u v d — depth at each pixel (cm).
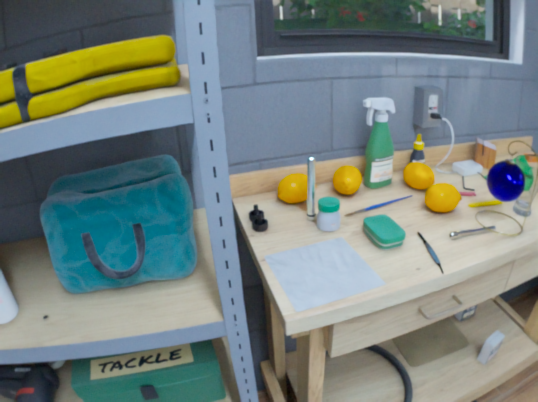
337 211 81.4
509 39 112.2
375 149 95.5
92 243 63.3
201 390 82.7
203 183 50.4
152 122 45.1
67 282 65.6
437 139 112.6
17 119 40.4
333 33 95.8
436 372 118.7
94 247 63.6
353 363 127.8
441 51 107.4
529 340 122.6
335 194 98.7
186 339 62.1
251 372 70.2
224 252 56.0
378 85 99.0
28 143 41.0
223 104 90.0
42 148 41.9
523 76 112.1
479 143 108.4
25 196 84.1
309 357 75.7
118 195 62.9
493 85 109.9
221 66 85.7
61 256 63.0
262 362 133.3
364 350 132.9
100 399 74.3
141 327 60.7
